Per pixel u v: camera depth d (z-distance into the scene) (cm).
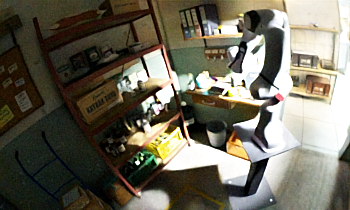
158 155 175.9
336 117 141.2
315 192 83.7
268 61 53.3
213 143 185.3
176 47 189.6
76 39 110.3
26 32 74.5
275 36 45.1
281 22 46.6
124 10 108.9
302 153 128.9
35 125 94.5
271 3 89.2
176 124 237.7
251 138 80.5
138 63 167.6
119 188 130.3
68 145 120.5
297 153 132.4
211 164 165.8
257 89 59.9
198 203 126.4
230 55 92.3
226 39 139.0
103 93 114.4
